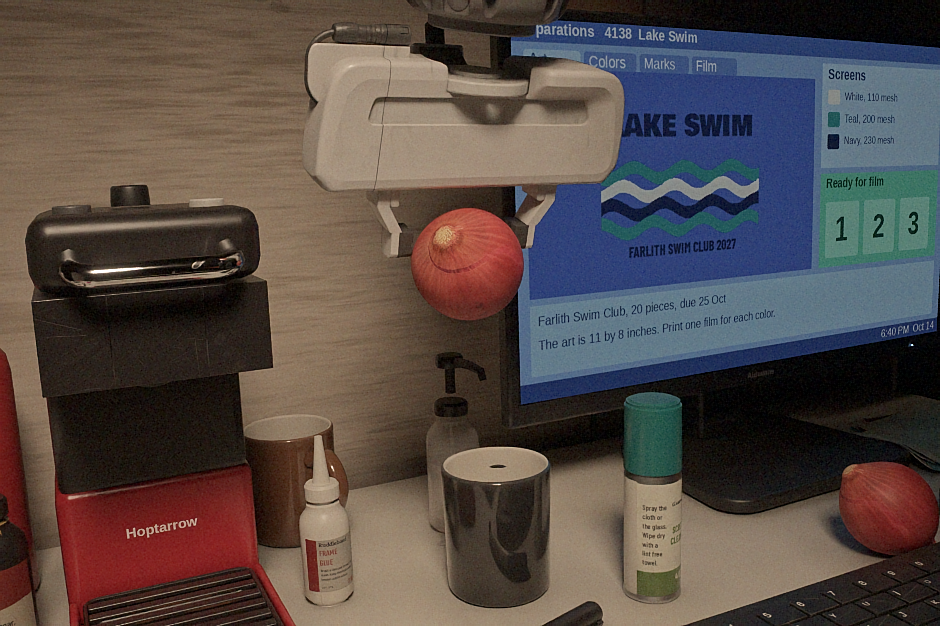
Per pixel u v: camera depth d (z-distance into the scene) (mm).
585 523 734
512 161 513
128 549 558
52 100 698
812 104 836
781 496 744
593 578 633
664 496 578
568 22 700
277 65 777
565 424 973
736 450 860
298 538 701
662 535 583
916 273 940
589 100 517
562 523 736
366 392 858
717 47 773
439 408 711
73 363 428
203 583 564
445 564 666
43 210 706
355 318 843
